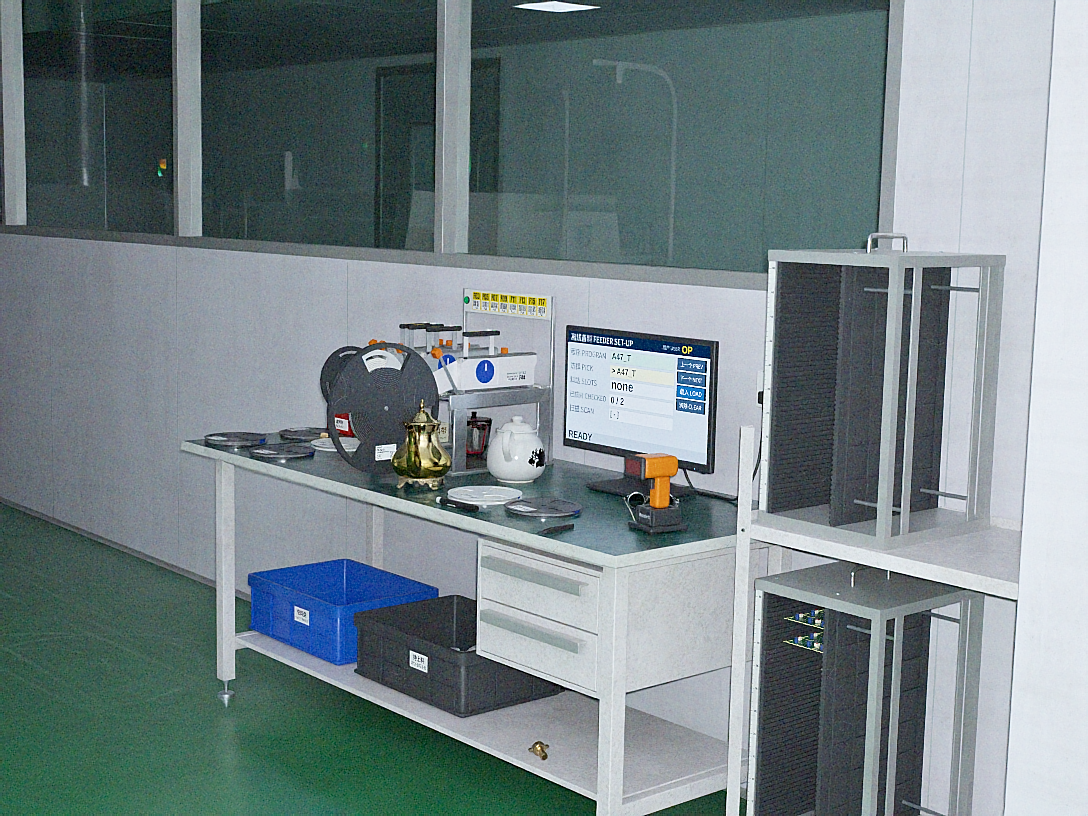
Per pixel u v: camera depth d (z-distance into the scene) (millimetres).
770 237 6141
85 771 3988
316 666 4308
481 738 3762
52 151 10211
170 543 6153
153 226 10000
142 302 6190
